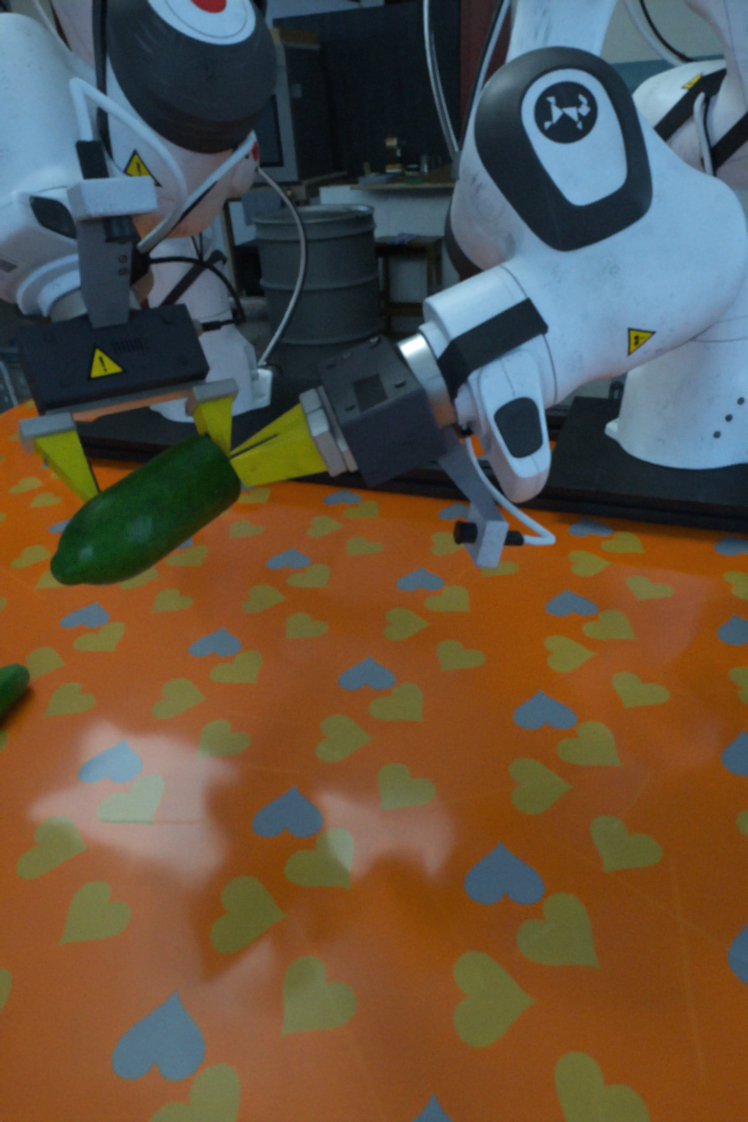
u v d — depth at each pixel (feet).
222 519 2.872
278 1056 1.223
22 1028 1.286
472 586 2.372
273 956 1.369
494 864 1.505
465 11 5.176
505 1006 1.269
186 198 1.326
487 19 5.124
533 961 1.332
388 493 2.978
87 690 2.048
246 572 2.528
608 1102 1.139
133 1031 1.270
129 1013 1.297
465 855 1.527
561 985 1.293
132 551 1.321
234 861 1.549
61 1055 1.245
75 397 1.428
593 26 1.551
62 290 1.443
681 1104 1.131
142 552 1.338
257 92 1.415
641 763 1.707
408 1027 1.249
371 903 1.448
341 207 12.711
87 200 1.123
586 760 1.725
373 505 2.896
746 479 2.570
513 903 1.430
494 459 1.391
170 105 1.357
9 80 1.418
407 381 1.268
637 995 1.271
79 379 1.432
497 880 1.474
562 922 1.391
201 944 1.397
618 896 1.429
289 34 13.861
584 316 1.266
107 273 1.352
